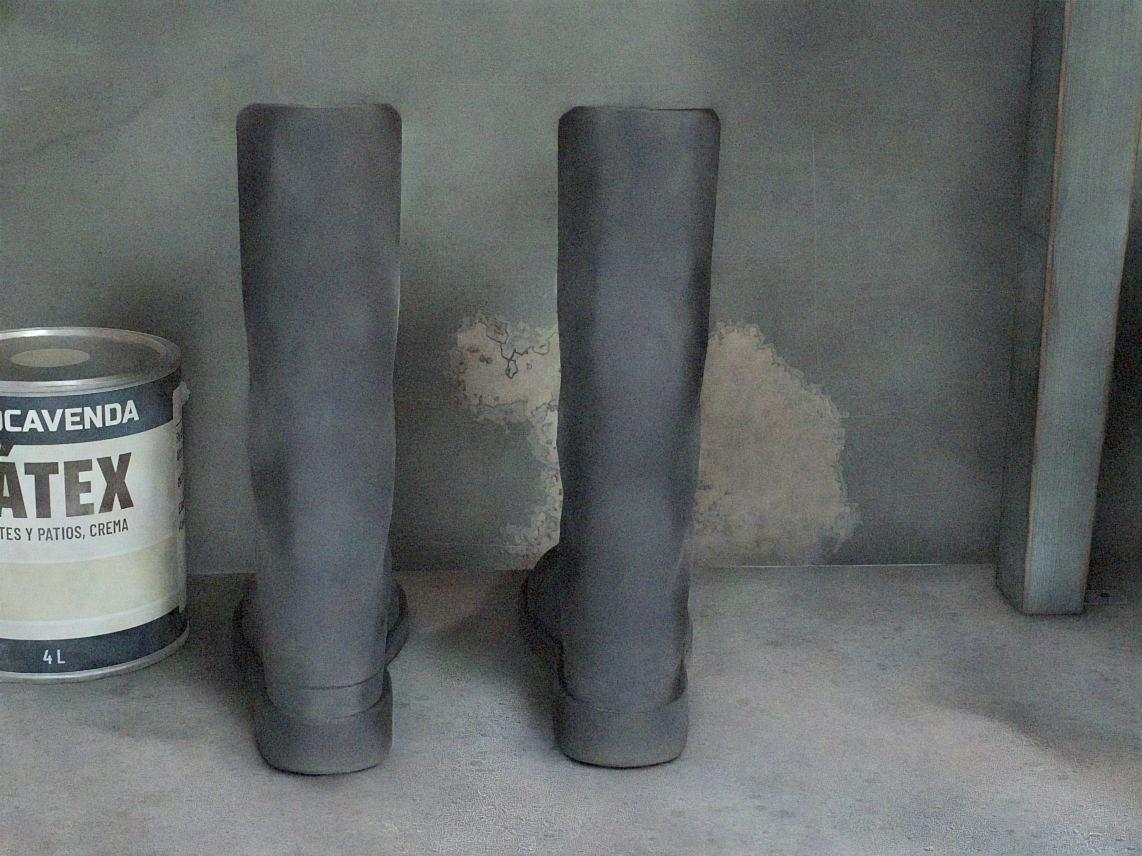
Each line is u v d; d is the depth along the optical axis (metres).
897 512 1.481
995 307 1.446
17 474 1.204
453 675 1.269
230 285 1.385
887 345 1.445
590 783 1.124
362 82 1.357
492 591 1.417
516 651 1.310
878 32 1.384
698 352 1.092
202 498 1.424
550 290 1.409
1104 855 1.056
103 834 1.052
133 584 1.250
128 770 1.126
